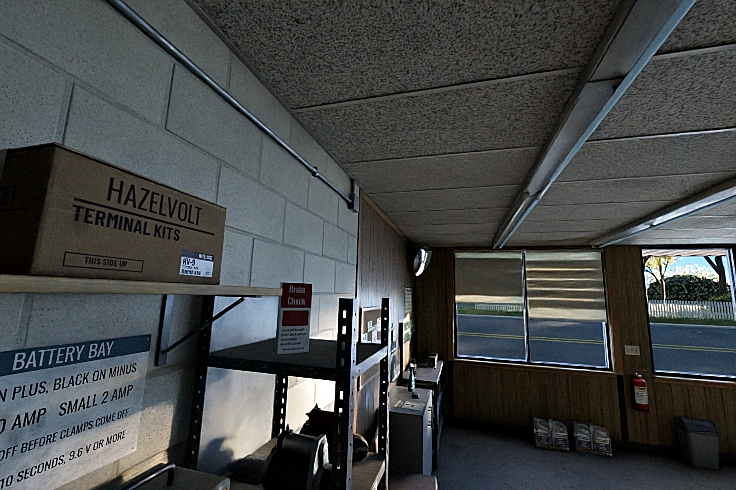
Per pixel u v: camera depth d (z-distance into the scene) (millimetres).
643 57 937
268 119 1286
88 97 662
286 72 1184
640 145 1647
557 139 1500
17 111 555
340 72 1175
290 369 824
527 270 4816
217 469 971
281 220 1366
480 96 1291
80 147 647
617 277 4447
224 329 1009
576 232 3788
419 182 2277
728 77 1139
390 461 2691
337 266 1974
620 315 4367
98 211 427
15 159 398
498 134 1585
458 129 1549
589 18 919
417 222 3534
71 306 628
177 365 860
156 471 632
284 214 1393
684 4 765
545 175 1938
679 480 3405
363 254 2497
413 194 2561
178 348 863
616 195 2430
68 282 367
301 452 884
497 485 3210
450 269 5083
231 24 979
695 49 1015
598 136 1574
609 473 3501
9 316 542
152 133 799
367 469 1045
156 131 809
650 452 4024
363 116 1462
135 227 475
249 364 859
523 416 4498
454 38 1004
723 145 1618
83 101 653
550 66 1113
